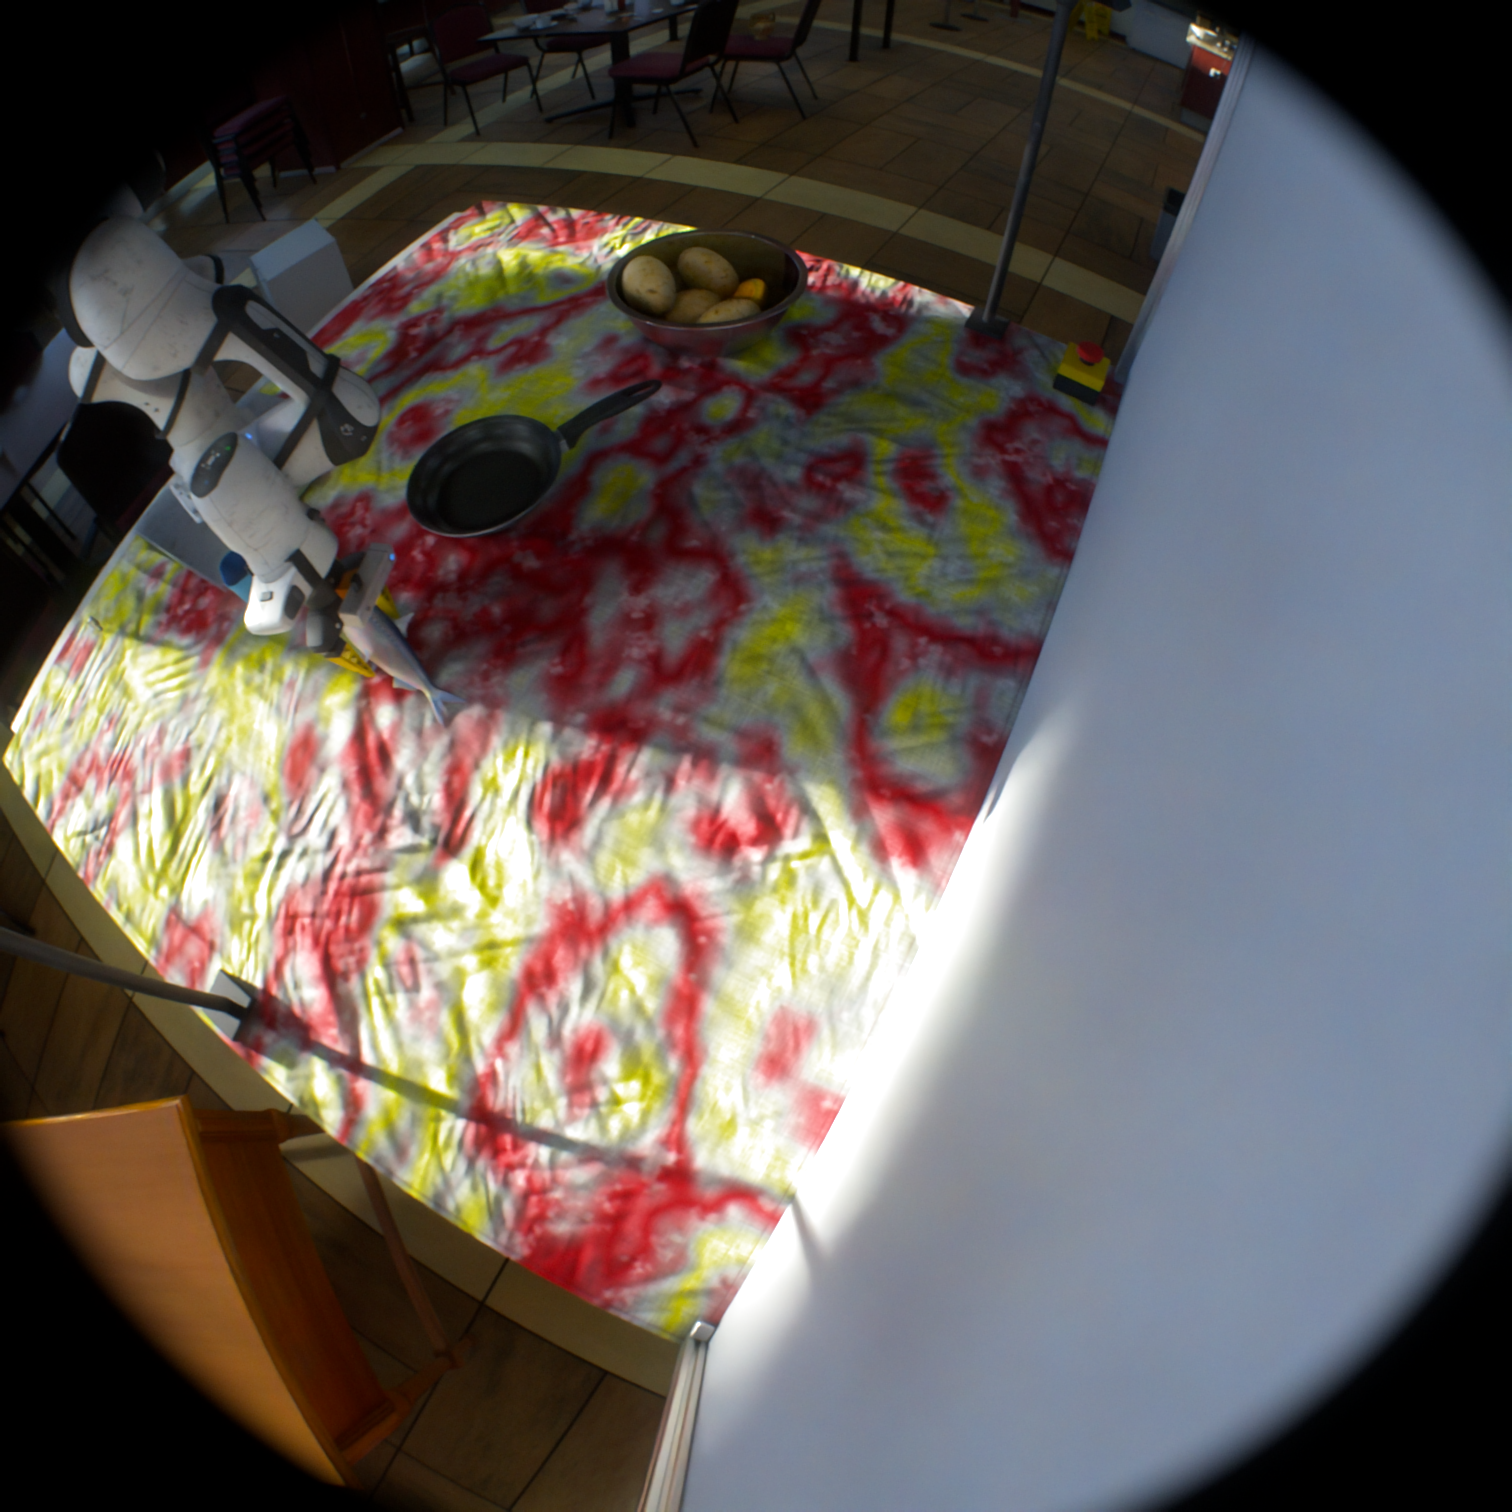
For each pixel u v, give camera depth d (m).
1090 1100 0.198
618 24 2.373
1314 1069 0.105
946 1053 0.406
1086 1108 0.197
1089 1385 0.104
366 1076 0.661
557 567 0.882
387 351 1.051
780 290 1.022
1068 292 2.548
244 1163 0.854
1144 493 0.553
